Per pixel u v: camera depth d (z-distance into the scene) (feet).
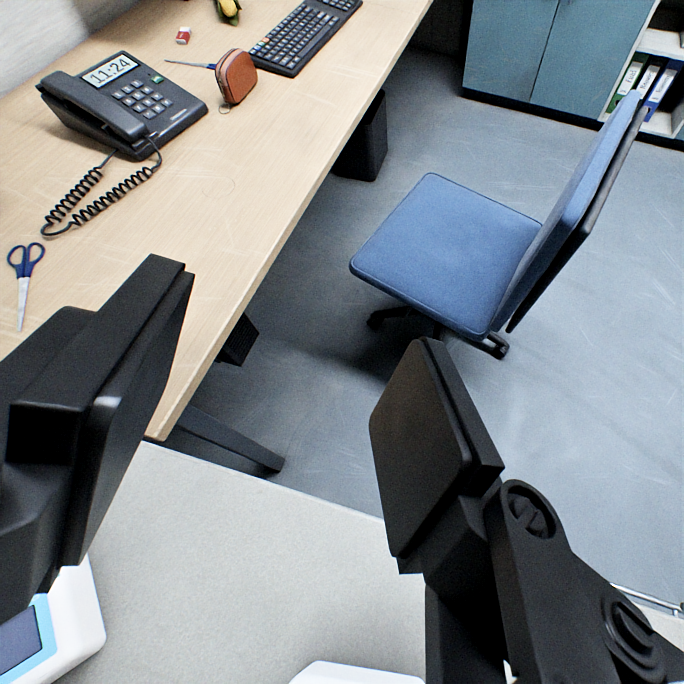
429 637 0.205
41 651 0.800
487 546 0.194
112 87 2.572
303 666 0.884
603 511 3.986
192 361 1.919
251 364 4.444
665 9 6.382
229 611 0.921
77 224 2.220
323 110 2.936
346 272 5.150
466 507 0.206
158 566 0.952
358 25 3.564
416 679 0.834
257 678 0.870
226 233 2.312
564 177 6.390
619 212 6.099
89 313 0.192
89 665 0.862
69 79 2.384
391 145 6.435
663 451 4.333
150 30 3.246
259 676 0.872
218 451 3.973
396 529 0.245
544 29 5.861
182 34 3.192
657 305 5.291
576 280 5.386
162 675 0.862
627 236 5.865
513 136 6.802
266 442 4.052
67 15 2.958
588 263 5.549
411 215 3.681
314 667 0.842
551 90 6.566
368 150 5.465
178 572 0.949
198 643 0.890
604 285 5.383
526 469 4.127
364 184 5.954
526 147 6.684
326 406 4.282
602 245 5.736
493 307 3.298
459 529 0.202
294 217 2.440
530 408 4.453
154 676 0.861
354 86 3.113
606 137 2.217
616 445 4.324
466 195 3.891
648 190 6.402
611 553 3.808
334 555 0.989
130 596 0.922
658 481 4.172
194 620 0.909
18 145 2.514
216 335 1.996
